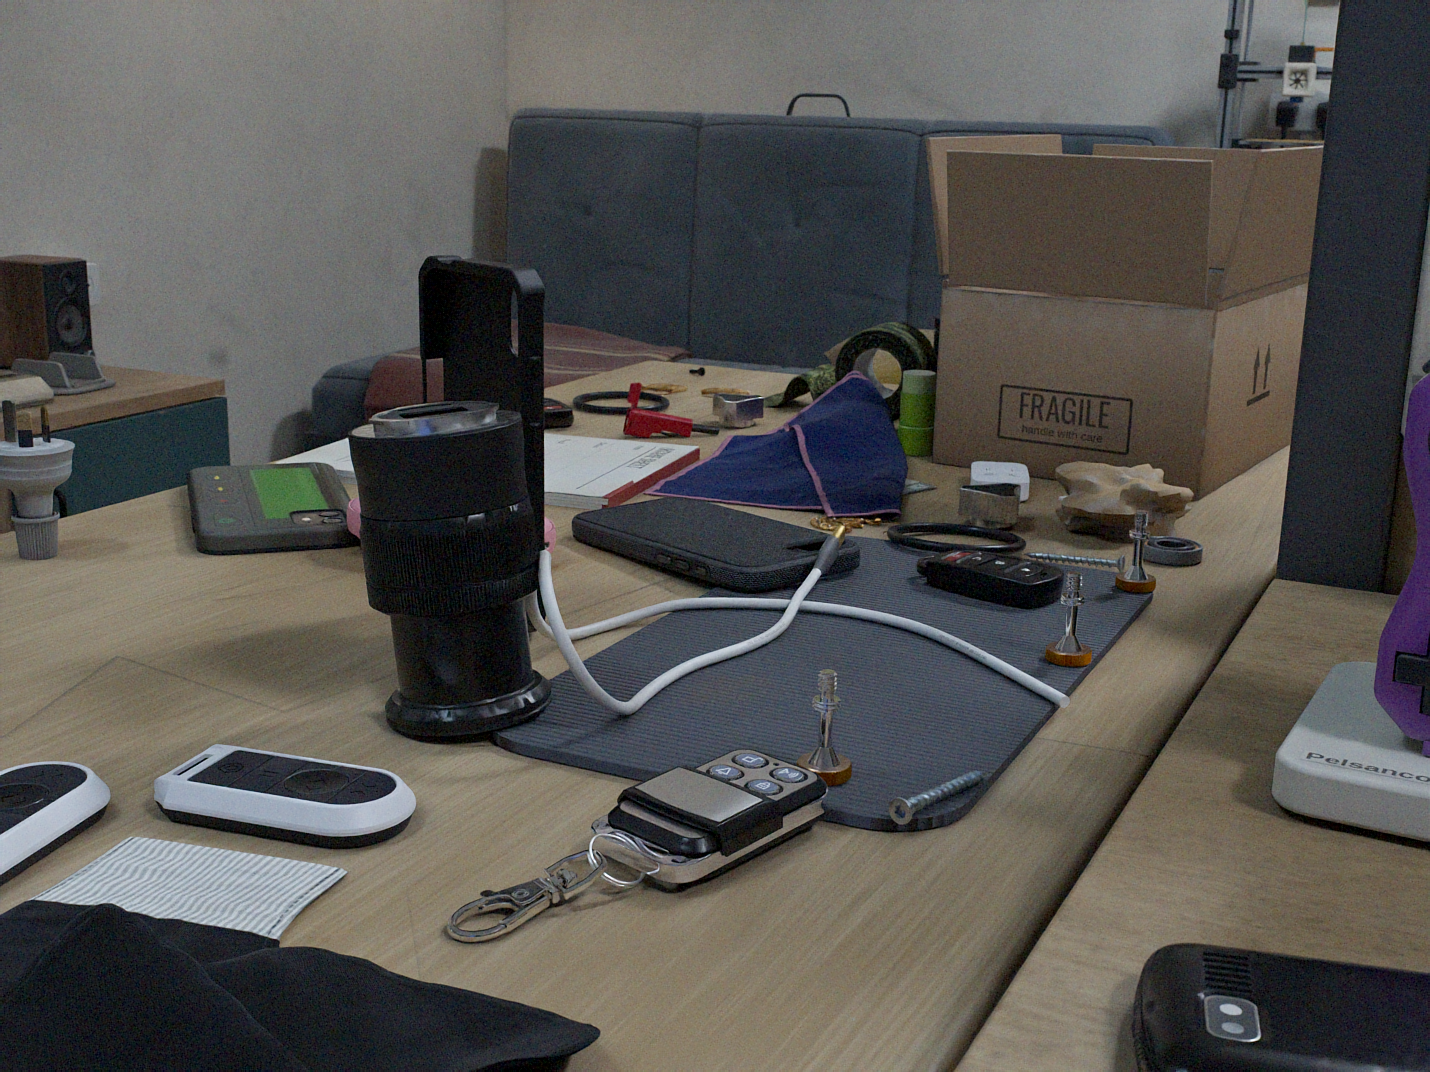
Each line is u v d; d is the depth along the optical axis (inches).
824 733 22.07
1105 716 25.27
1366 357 25.98
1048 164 38.62
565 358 131.21
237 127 126.43
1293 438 26.73
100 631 28.04
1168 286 38.20
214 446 102.23
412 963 17.71
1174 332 38.48
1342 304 25.96
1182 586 32.13
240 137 126.85
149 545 33.24
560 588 31.04
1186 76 131.14
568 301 148.90
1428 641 17.72
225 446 103.09
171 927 18.09
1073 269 39.23
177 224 122.24
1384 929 15.57
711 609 29.38
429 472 22.64
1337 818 17.57
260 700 25.09
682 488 38.78
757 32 145.49
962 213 40.18
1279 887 16.35
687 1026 16.64
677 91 149.90
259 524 33.21
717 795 20.27
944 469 41.69
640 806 20.22
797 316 139.86
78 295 104.10
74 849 20.14
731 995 17.23
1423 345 25.52
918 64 140.02
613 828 20.01
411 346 149.35
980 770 22.65
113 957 15.50
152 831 20.66
